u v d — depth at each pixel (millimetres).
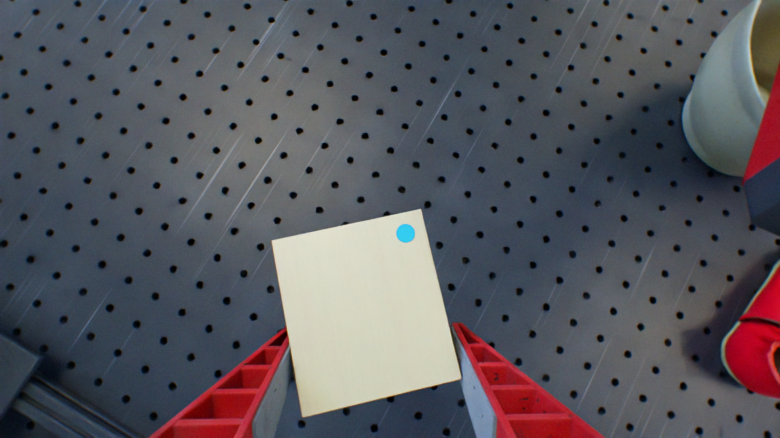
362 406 338
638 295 360
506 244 362
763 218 169
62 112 364
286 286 160
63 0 379
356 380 154
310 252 162
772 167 172
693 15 403
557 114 382
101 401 330
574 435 114
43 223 349
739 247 370
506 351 349
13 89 365
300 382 153
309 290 160
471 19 393
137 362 336
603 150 378
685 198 375
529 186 371
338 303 159
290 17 386
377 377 155
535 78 391
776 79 226
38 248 346
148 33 378
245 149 365
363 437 334
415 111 377
